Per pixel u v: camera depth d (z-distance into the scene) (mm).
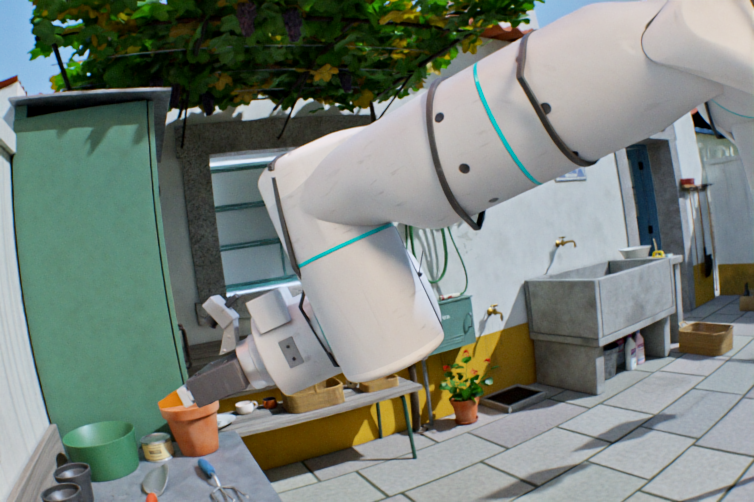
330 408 2671
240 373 505
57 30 1323
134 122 1354
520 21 2042
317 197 401
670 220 5167
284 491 2581
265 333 508
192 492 1009
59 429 1210
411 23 2056
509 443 2815
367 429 3222
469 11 1989
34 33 1304
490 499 2189
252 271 3288
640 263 3935
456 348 3550
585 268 4112
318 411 2641
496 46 3852
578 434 2714
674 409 2669
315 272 420
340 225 412
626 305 3343
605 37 263
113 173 1326
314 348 503
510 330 3779
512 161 323
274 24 1714
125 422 1238
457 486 2392
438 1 1812
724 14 207
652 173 5295
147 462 1197
